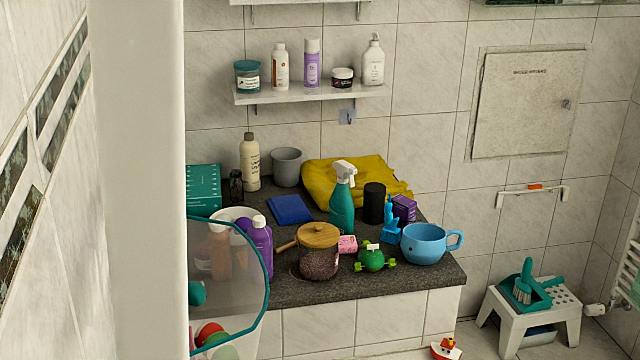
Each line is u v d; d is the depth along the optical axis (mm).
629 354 2445
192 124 1981
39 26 275
